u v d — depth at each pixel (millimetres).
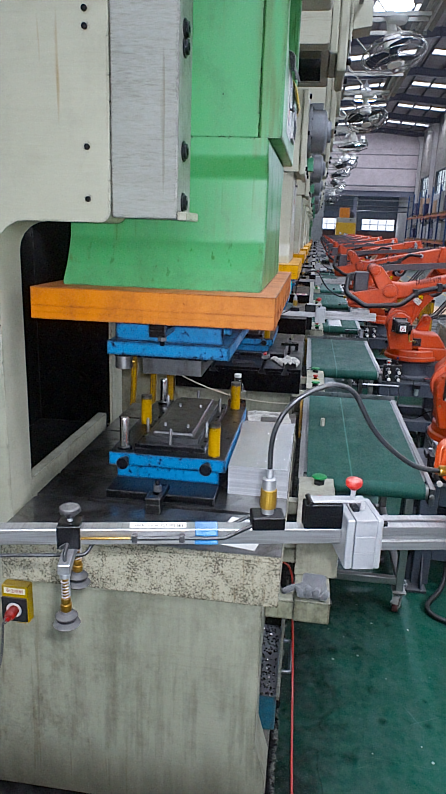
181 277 1849
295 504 2654
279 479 2085
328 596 2075
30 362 2810
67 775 2192
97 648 2036
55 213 1690
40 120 1633
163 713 2066
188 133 1719
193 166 1796
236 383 2624
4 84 1623
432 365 5791
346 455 3222
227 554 1747
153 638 1996
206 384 4140
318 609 2088
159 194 1643
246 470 2093
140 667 2032
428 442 5164
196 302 1729
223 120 1737
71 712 2119
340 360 5575
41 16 1568
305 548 2213
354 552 934
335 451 3275
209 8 1670
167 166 1622
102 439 2616
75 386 2899
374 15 4101
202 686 2017
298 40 2348
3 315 1808
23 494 2021
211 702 2028
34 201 1690
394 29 4163
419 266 3443
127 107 1598
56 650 2061
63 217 1690
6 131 1653
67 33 1569
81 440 2607
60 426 2859
